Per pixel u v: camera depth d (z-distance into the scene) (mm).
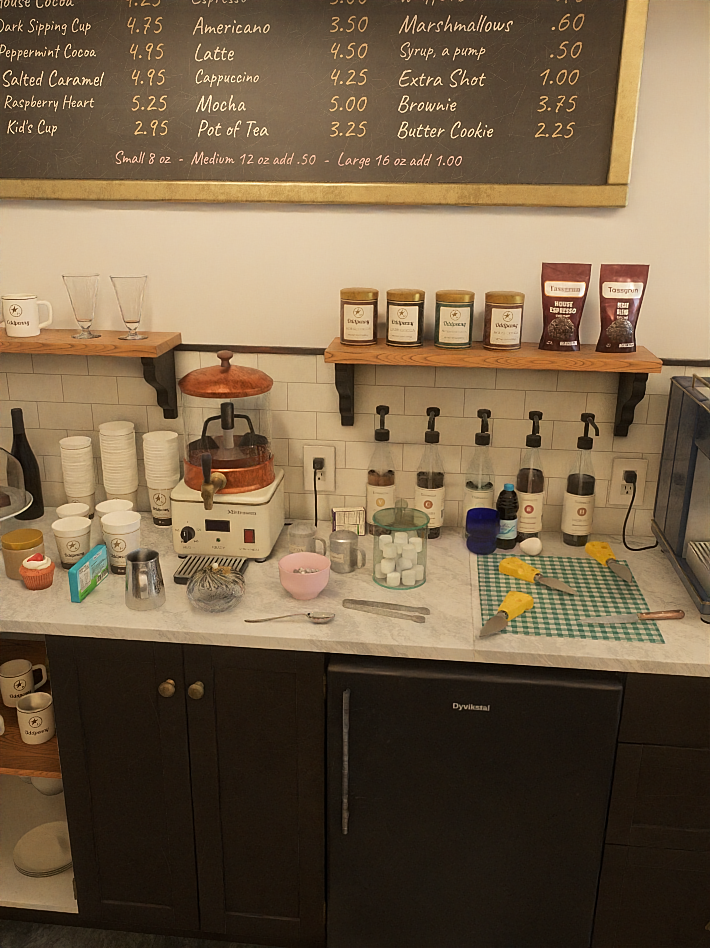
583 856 1774
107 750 1872
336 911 1892
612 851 1808
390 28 1887
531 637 1710
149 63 1963
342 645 1693
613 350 1961
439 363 1933
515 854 1791
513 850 1788
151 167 2037
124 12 1934
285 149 1992
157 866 1964
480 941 1877
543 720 1679
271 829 1895
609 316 1938
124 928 2121
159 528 2231
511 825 1768
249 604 1831
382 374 2150
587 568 2023
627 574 1962
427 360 1933
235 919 1981
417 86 1919
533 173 1953
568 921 1833
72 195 2061
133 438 2193
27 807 2376
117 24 1943
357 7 1881
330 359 1956
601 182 1944
